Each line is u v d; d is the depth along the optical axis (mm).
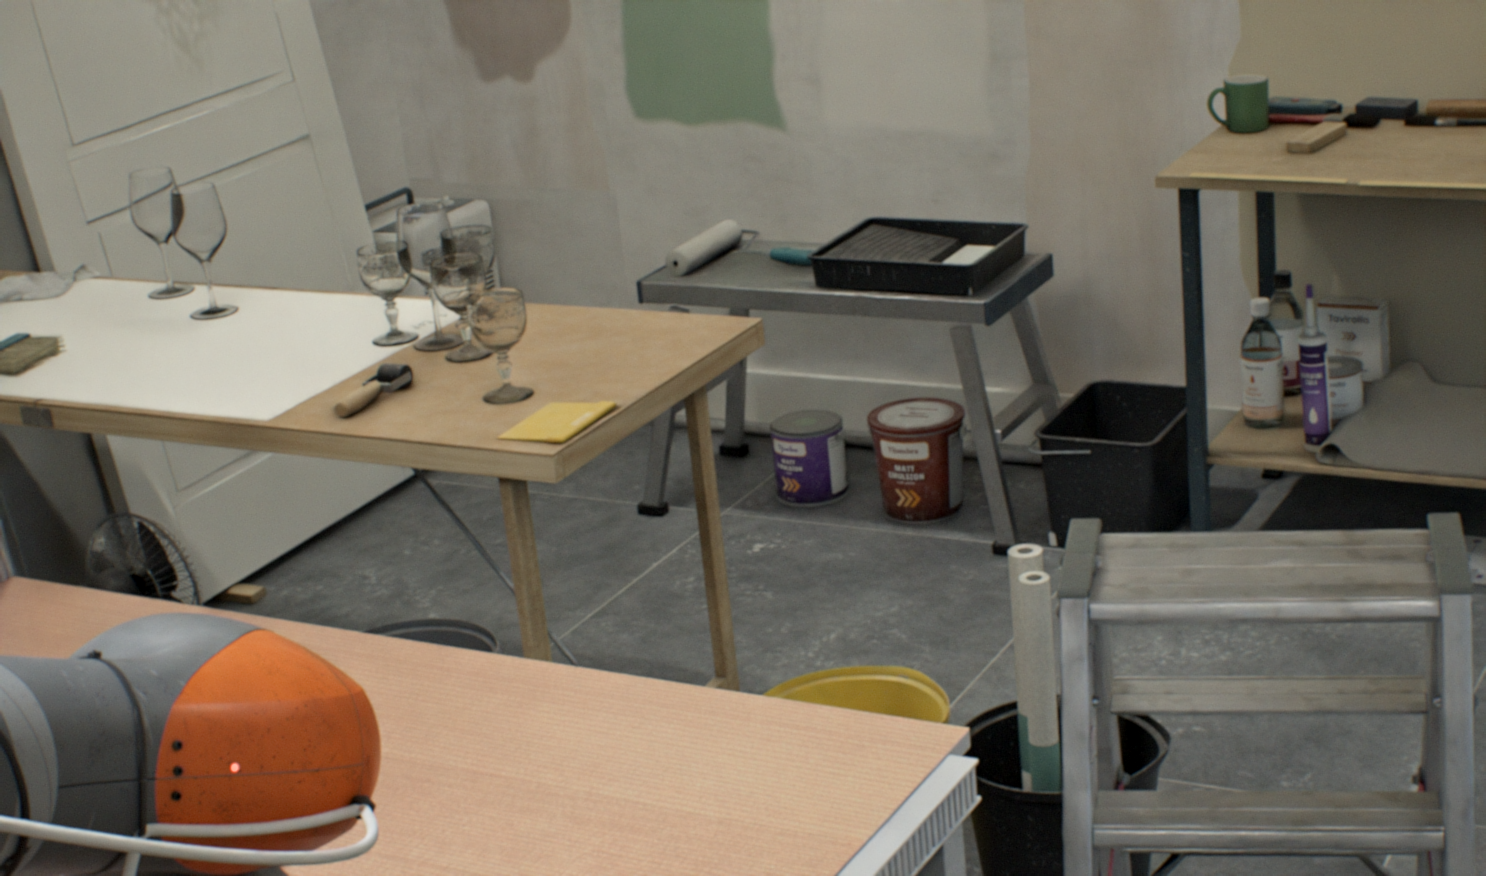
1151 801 2542
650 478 4884
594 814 2195
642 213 5359
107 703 1388
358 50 5432
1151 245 4805
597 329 3442
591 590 4570
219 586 4668
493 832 2180
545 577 4652
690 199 5286
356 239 5080
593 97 5311
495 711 2418
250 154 4809
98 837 1185
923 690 3475
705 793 2213
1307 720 3796
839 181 5092
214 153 4719
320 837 1498
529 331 3465
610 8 5209
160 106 4598
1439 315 4572
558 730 2365
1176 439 4503
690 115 5208
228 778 1429
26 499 4633
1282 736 3754
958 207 4980
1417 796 2495
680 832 2148
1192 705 2743
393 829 2202
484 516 4993
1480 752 3640
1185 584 2526
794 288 4599
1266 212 4582
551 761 2303
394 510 5077
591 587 4584
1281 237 4668
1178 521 4585
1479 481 4109
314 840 1497
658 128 5260
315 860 1274
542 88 5367
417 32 5476
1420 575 2488
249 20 4827
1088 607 2508
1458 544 2508
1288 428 4434
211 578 4650
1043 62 4776
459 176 5564
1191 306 4234
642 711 2387
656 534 4808
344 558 4845
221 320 3680
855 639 4249
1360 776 3609
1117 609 2495
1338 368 4375
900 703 3517
